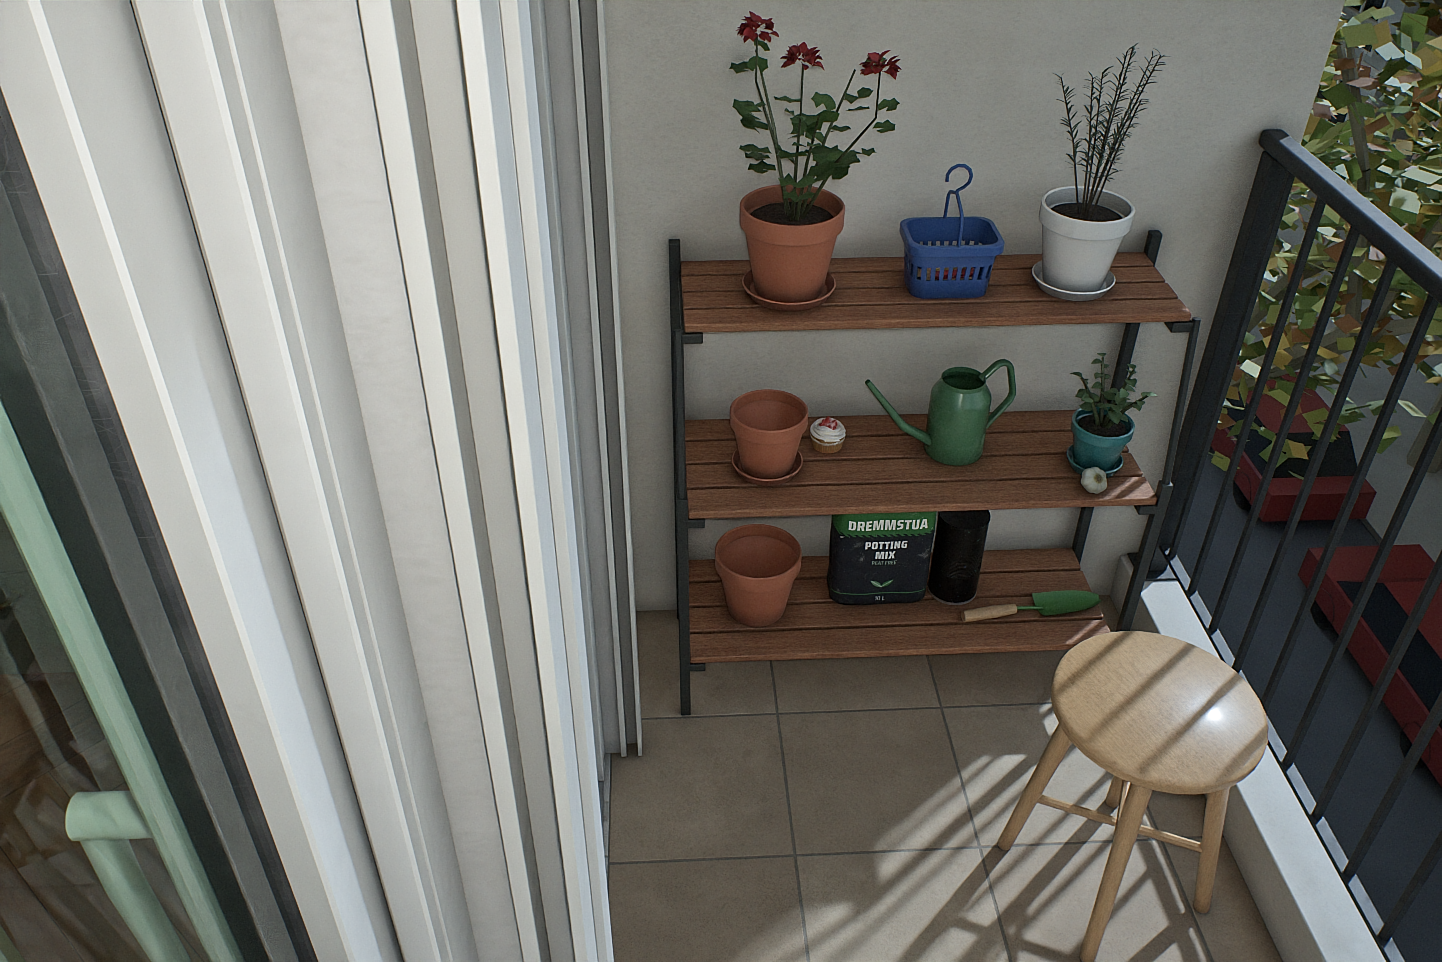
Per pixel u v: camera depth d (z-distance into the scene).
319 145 0.438
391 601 0.551
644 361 2.217
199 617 0.416
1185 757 1.707
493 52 0.428
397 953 0.638
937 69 1.914
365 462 0.510
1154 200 2.075
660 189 2.013
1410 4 17.015
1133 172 2.041
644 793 2.203
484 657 0.583
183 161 0.364
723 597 2.403
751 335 2.196
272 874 0.499
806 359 2.234
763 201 1.957
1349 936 1.840
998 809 2.178
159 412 0.364
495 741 0.621
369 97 0.428
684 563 2.114
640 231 2.057
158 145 0.360
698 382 2.252
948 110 1.957
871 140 1.981
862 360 2.242
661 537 2.479
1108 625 2.572
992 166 2.020
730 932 1.974
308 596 0.475
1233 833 2.091
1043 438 2.236
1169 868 2.077
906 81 1.923
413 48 0.432
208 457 0.393
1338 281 1.820
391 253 0.465
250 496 0.432
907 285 1.992
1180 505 2.418
